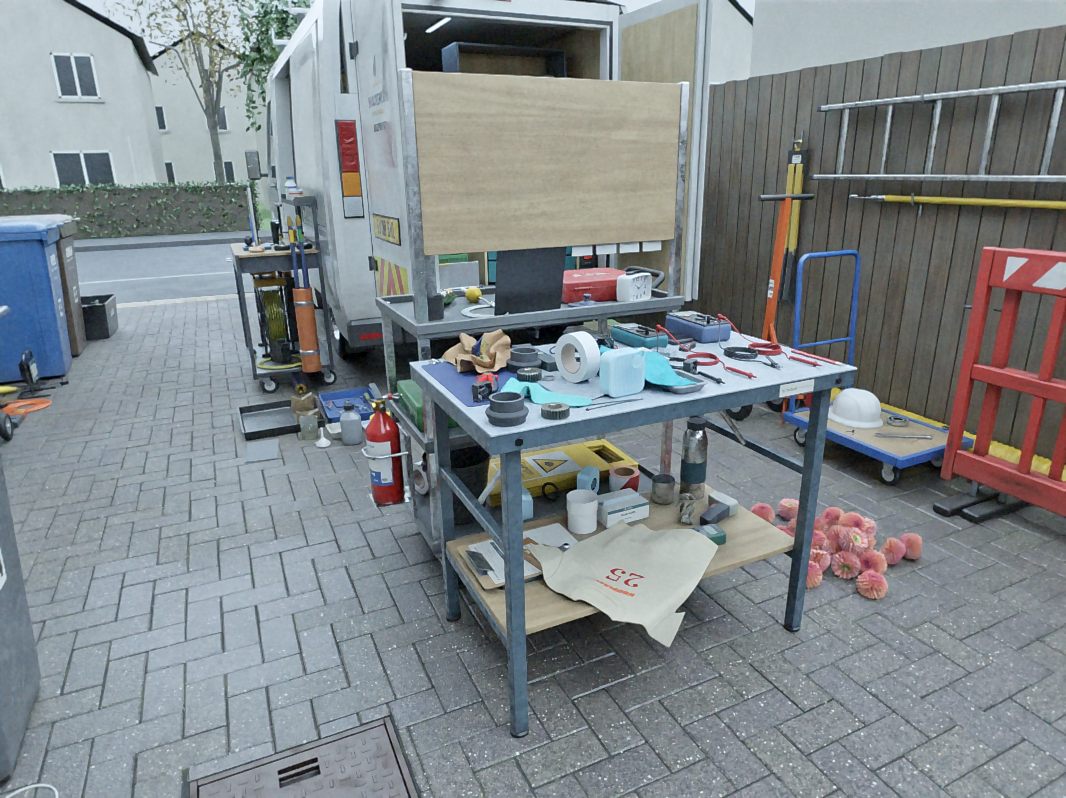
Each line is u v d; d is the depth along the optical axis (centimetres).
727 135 426.4
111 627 203.6
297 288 398.2
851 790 146.5
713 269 458.7
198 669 186.0
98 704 174.0
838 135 352.5
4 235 418.1
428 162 178.3
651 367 160.9
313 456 326.8
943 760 153.2
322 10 347.6
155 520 267.3
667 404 148.5
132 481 302.2
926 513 264.3
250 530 259.1
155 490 293.4
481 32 473.5
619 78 414.8
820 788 147.2
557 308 216.0
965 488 283.5
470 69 463.0
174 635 199.8
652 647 192.7
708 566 181.7
